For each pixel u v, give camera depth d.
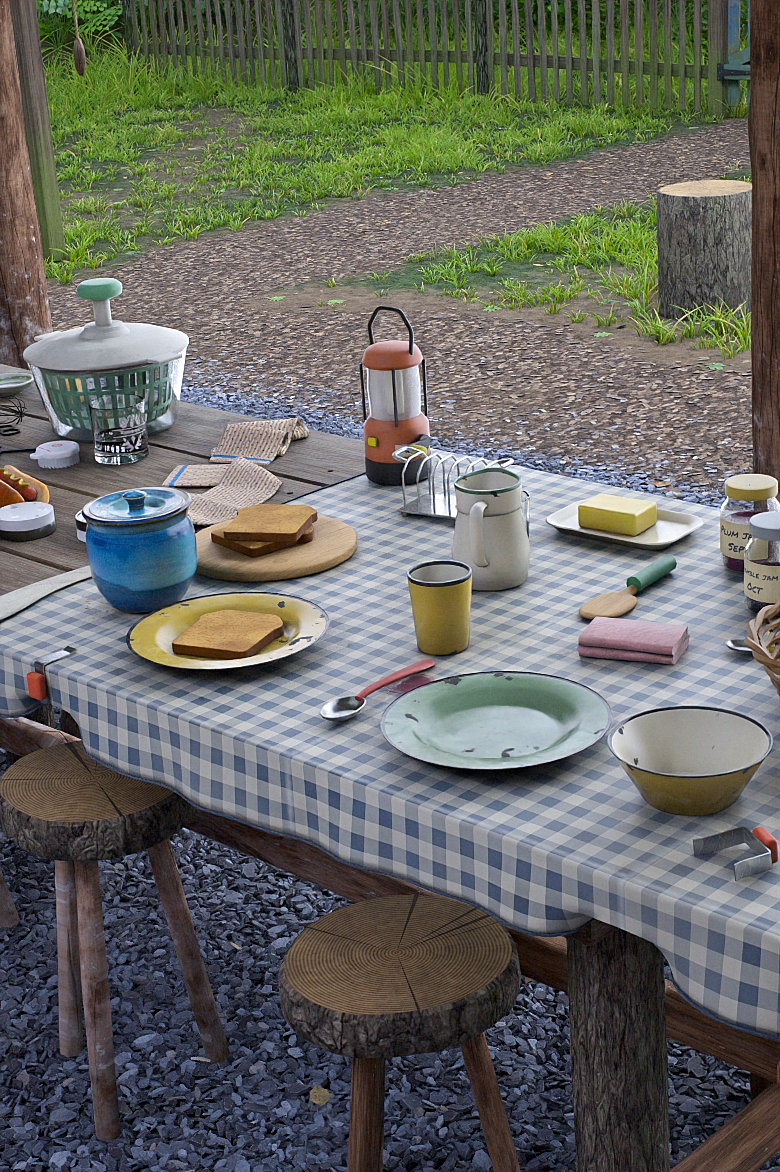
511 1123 2.556
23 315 5.359
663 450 5.285
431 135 11.092
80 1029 2.754
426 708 1.959
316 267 7.924
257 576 2.370
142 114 13.076
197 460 2.883
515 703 1.980
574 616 2.210
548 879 1.702
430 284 7.478
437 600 2.096
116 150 11.463
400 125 11.839
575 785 1.817
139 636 2.181
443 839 1.784
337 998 2.137
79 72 5.462
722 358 6.170
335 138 11.472
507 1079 2.666
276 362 6.472
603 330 6.614
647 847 1.696
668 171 9.618
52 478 2.842
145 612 2.294
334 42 14.702
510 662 2.098
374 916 2.297
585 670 2.065
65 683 2.150
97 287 2.977
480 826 1.751
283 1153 2.526
